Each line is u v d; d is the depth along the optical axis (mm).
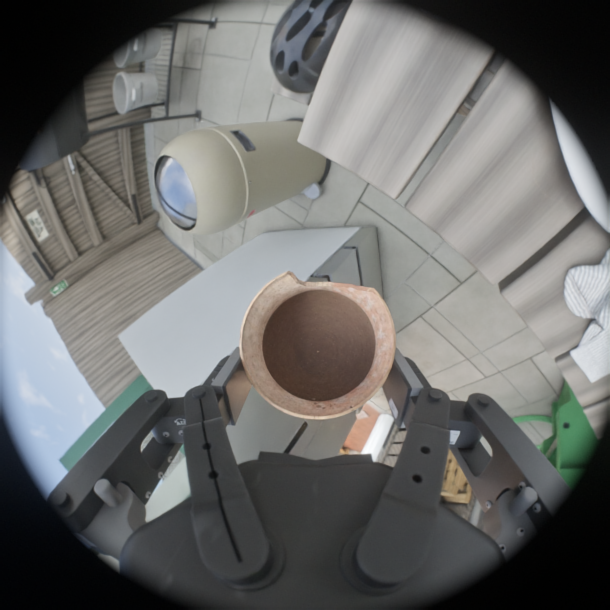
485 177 145
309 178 840
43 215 938
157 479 57
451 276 894
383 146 180
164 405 69
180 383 461
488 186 148
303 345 158
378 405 1929
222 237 1657
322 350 156
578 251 118
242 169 547
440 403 67
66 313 1390
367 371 138
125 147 1208
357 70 139
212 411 67
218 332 589
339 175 899
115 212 1566
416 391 79
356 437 2788
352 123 179
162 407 68
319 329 160
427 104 133
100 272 1703
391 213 885
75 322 1398
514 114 96
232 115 932
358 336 150
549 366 773
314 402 103
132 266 1864
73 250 1342
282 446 615
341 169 876
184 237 2005
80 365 1270
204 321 657
